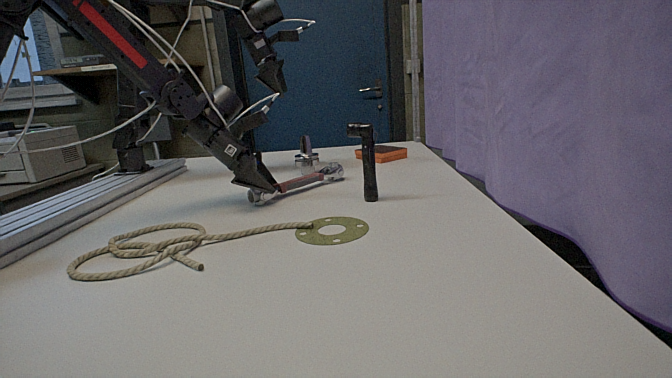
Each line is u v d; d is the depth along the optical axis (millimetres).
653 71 294
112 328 378
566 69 456
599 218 395
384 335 333
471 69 767
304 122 2412
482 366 288
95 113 2239
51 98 2290
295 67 2326
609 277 366
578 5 427
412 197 712
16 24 509
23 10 512
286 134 2437
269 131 2436
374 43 2272
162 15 2082
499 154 615
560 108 473
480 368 287
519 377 275
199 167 1196
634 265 327
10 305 440
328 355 314
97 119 2248
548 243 2056
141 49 614
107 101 2218
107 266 523
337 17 2243
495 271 424
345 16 2239
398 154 1052
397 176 876
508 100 572
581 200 451
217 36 2096
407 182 818
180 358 326
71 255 573
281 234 585
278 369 303
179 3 870
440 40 1058
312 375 294
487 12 644
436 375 283
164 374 308
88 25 567
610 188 364
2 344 367
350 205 696
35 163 1829
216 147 706
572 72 448
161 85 644
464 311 357
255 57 894
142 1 859
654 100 295
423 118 2172
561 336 313
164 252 510
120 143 930
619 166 343
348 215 644
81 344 356
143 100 947
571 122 459
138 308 410
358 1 2215
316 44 2287
